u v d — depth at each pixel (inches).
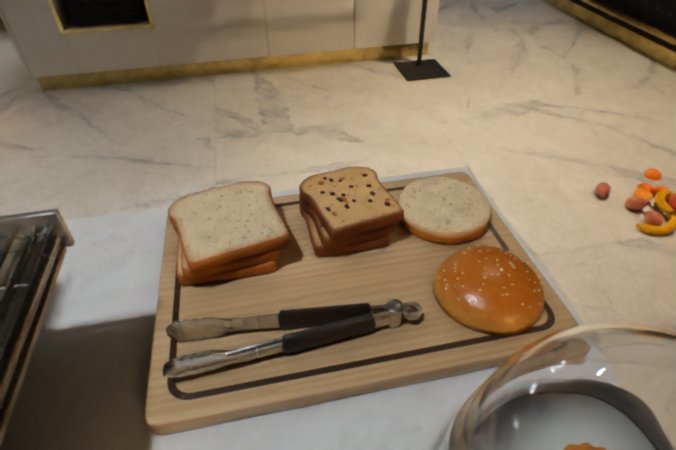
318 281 18.45
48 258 12.69
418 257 19.40
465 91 113.64
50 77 115.00
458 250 18.74
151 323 17.86
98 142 97.27
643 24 124.81
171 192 83.74
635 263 69.08
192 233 18.16
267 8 114.23
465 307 16.49
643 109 105.58
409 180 23.57
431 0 121.29
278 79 120.21
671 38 117.09
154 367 15.60
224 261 17.53
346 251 19.50
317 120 103.40
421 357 15.78
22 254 12.31
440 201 20.99
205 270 17.67
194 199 19.82
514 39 140.22
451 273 17.40
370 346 16.13
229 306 17.54
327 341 15.91
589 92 112.46
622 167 88.13
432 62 126.14
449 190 21.60
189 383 15.14
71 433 14.66
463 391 15.59
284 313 16.07
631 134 97.29
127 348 17.02
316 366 15.56
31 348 11.19
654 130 98.43
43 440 14.50
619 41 137.98
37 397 15.60
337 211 18.99
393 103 109.23
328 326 15.61
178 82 119.51
